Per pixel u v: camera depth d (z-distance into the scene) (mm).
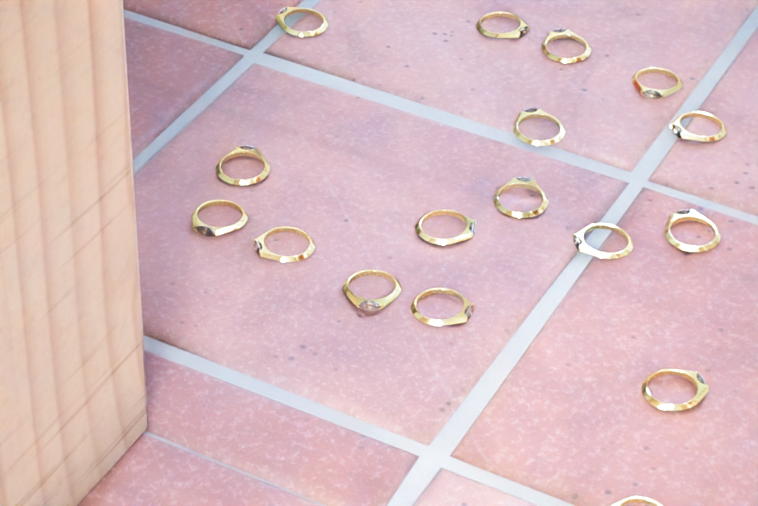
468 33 776
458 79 752
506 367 631
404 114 733
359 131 724
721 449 602
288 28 771
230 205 687
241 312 645
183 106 734
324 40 770
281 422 606
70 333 540
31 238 506
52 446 551
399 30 777
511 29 779
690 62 765
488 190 699
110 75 516
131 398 585
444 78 752
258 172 704
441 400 616
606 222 690
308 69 757
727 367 631
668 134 731
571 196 698
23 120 485
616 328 644
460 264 667
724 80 755
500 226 684
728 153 719
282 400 617
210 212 685
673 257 673
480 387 624
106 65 512
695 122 733
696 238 681
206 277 658
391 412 611
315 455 596
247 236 676
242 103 736
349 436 602
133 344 575
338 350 632
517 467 594
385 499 584
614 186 703
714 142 724
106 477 587
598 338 640
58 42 488
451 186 700
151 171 702
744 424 611
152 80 745
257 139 719
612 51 769
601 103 742
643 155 720
